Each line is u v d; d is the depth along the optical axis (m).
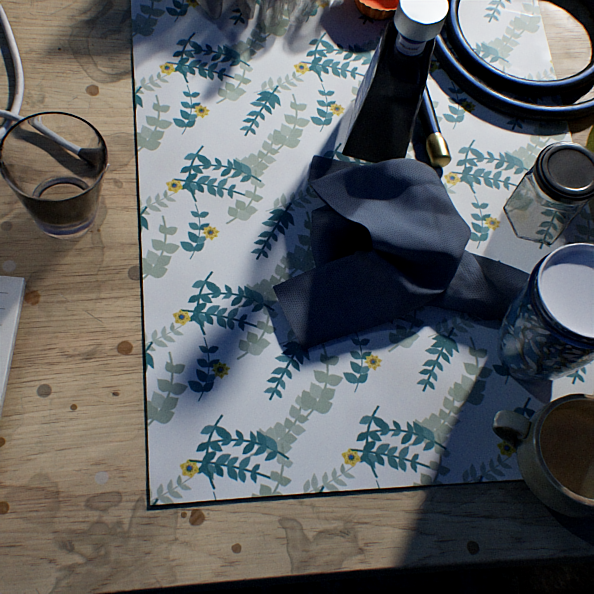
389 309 0.822
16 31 0.924
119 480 0.750
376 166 0.837
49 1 0.944
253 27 0.957
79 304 0.810
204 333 0.809
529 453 0.744
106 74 0.915
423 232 0.818
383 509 0.764
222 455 0.765
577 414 0.793
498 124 0.939
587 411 0.786
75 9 0.944
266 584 0.755
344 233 0.835
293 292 0.822
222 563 0.732
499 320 0.846
